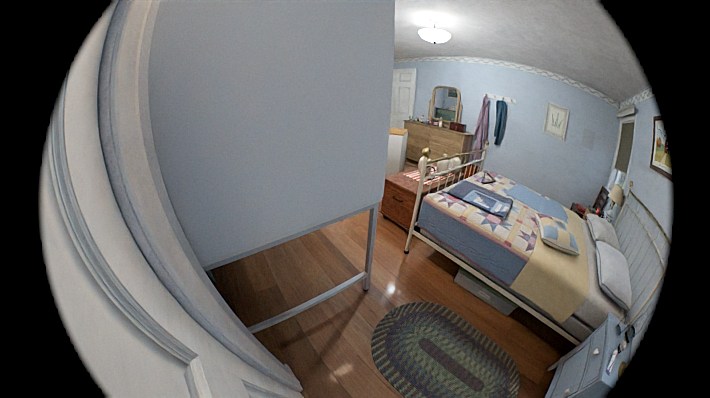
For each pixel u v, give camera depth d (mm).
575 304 515
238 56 357
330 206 786
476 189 1465
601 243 606
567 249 713
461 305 1196
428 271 1514
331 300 1271
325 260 1611
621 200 638
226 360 235
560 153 1854
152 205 165
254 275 1397
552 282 677
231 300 1154
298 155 610
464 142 2956
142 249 139
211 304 276
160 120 297
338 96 599
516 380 570
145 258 144
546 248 818
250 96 435
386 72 662
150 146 189
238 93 410
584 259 659
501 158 2802
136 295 94
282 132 543
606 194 1096
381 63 630
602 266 470
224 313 317
